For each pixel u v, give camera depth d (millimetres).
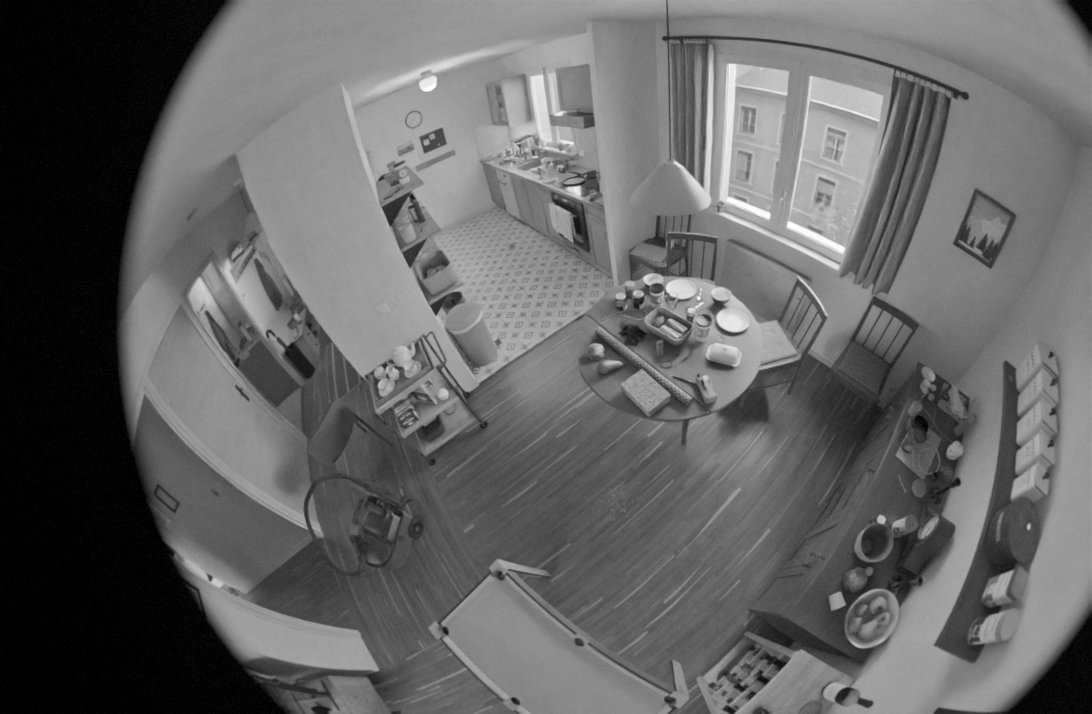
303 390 2473
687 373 1734
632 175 2691
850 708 372
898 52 980
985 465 813
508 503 1910
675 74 1949
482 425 2272
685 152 2381
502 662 768
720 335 1907
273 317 2258
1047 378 521
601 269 3467
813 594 843
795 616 793
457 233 4626
